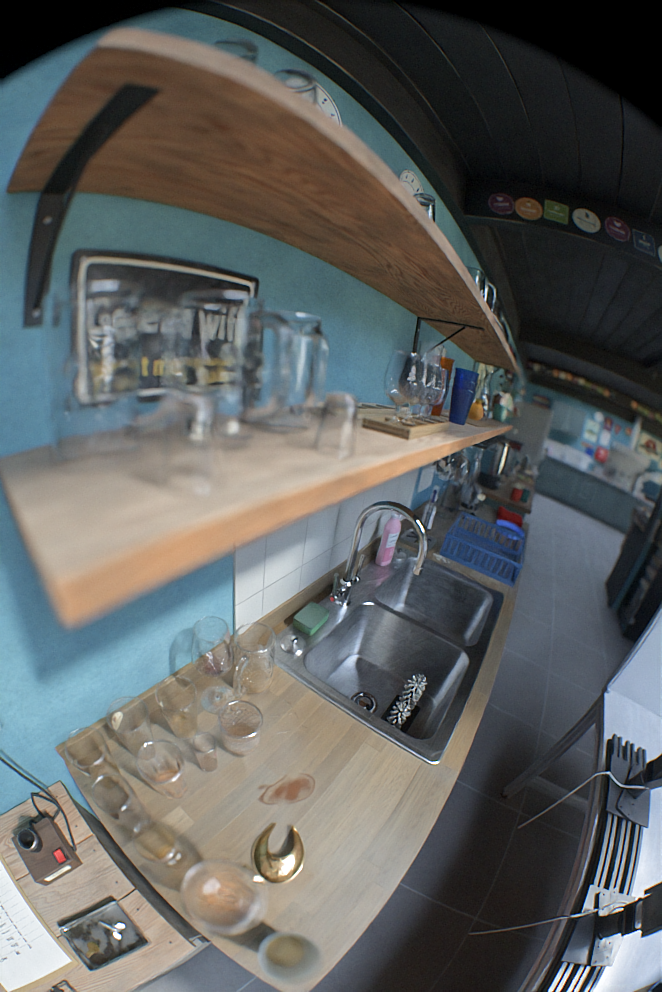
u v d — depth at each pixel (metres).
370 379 0.826
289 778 0.557
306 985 0.218
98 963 0.187
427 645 0.966
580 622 2.496
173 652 0.648
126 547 0.155
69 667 0.451
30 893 0.252
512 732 1.562
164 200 0.249
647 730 0.652
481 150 0.450
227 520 0.203
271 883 0.378
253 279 0.425
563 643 2.241
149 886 0.479
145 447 0.311
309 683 0.759
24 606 0.361
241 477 0.254
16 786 0.393
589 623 2.489
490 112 0.241
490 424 1.182
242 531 0.218
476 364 1.674
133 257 0.279
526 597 2.780
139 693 0.606
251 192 0.251
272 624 0.899
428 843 1.064
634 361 1.812
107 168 0.147
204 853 0.409
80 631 0.452
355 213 0.291
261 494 0.229
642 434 4.489
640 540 2.388
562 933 0.231
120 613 0.507
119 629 0.516
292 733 0.645
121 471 0.247
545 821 1.059
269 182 0.227
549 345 2.361
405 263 0.446
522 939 0.551
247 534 0.223
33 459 0.267
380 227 0.321
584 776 1.231
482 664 0.850
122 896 0.324
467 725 0.677
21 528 0.170
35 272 0.203
